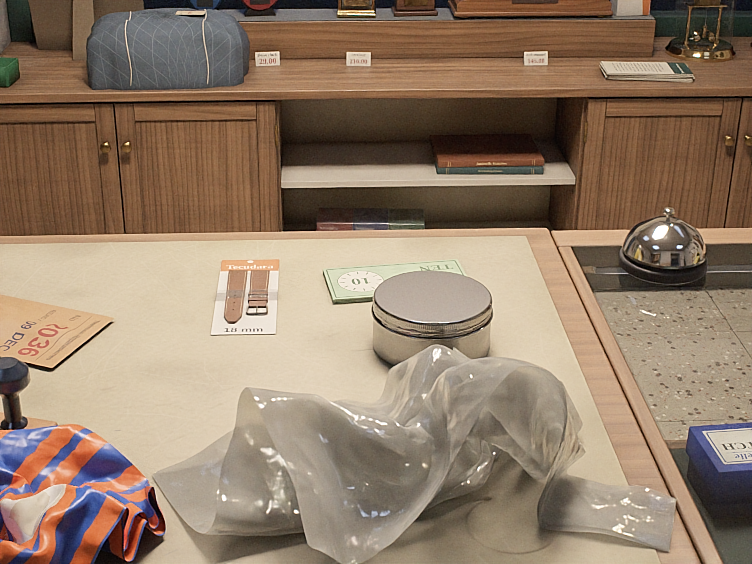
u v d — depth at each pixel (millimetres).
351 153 3181
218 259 1181
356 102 3218
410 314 978
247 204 2990
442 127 3262
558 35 3104
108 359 1003
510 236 1236
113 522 739
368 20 3062
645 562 772
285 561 771
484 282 1139
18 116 2854
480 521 810
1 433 832
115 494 788
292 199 3330
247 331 1046
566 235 1241
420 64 3059
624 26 3102
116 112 2863
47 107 2849
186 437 899
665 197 3043
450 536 795
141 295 1110
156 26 2830
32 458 829
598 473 861
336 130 3249
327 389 962
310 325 1059
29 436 835
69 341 1021
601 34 3108
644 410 939
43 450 833
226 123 2895
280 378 977
